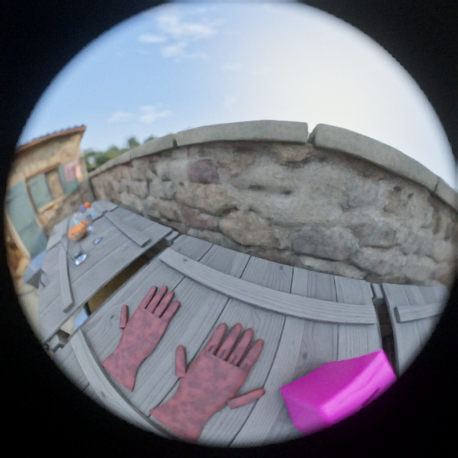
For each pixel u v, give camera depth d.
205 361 0.150
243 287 0.313
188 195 0.563
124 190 0.903
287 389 0.079
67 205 1.658
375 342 0.097
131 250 0.437
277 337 0.201
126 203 0.991
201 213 0.608
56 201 1.288
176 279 0.345
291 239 0.450
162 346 0.169
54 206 1.255
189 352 0.170
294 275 0.355
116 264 0.358
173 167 0.534
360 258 0.348
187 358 0.157
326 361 0.120
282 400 0.069
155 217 0.790
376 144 0.161
